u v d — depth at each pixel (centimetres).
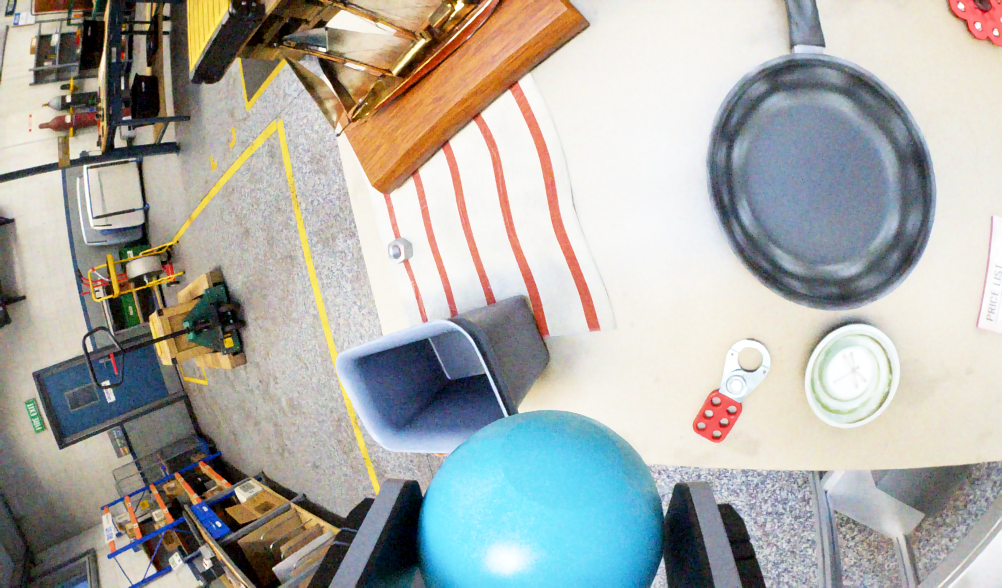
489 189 42.5
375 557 6.8
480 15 30.2
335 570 7.0
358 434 218.7
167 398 499.9
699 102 26.2
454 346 51.9
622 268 36.1
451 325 32.2
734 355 30.8
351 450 230.2
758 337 29.2
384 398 48.1
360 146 46.5
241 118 209.2
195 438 486.6
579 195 36.5
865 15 12.6
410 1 26.9
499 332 36.7
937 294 16.1
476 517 6.6
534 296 43.2
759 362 29.6
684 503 6.7
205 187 270.4
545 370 45.2
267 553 261.7
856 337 22.0
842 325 23.5
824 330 24.7
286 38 25.3
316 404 240.6
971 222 12.0
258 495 323.8
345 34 27.9
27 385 336.2
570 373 43.2
